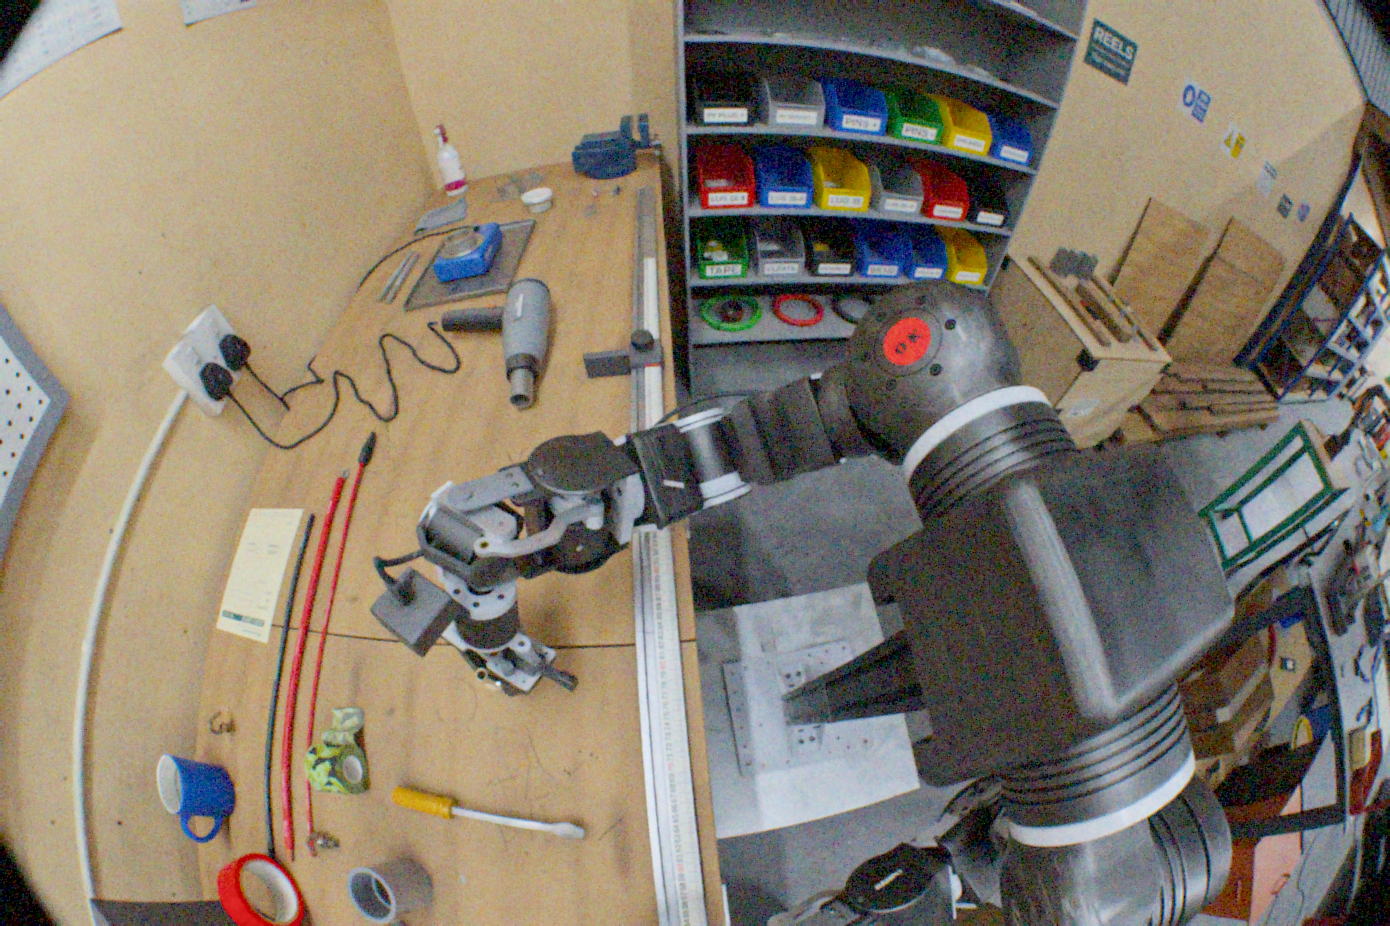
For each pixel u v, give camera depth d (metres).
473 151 1.150
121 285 0.233
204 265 0.397
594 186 1.057
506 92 1.011
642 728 0.366
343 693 0.368
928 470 0.209
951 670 0.174
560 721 0.378
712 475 0.387
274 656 0.378
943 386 0.205
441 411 0.605
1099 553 0.115
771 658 0.795
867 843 0.894
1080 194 1.321
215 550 0.439
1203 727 0.646
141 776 0.157
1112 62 0.784
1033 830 0.111
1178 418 1.561
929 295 0.222
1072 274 1.394
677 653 0.408
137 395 0.292
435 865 0.273
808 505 1.524
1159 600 0.102
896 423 0.227
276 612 0.412
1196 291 1.586
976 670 0.155
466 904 0.252
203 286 0.404
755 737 0.709
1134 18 0.584
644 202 0.951
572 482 0.291
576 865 0.293
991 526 0.147
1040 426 0.176
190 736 0.279
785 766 0.676
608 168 1.065
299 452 0.565
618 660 0.415
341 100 0.642
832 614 0.850
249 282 0.515
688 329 1.513
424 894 0.239
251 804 0.254
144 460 0.305
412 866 0.259
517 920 0.250
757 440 0.334
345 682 0.376
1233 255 1.340
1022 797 0.123
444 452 0.562
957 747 0.163
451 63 0.885
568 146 1.206
